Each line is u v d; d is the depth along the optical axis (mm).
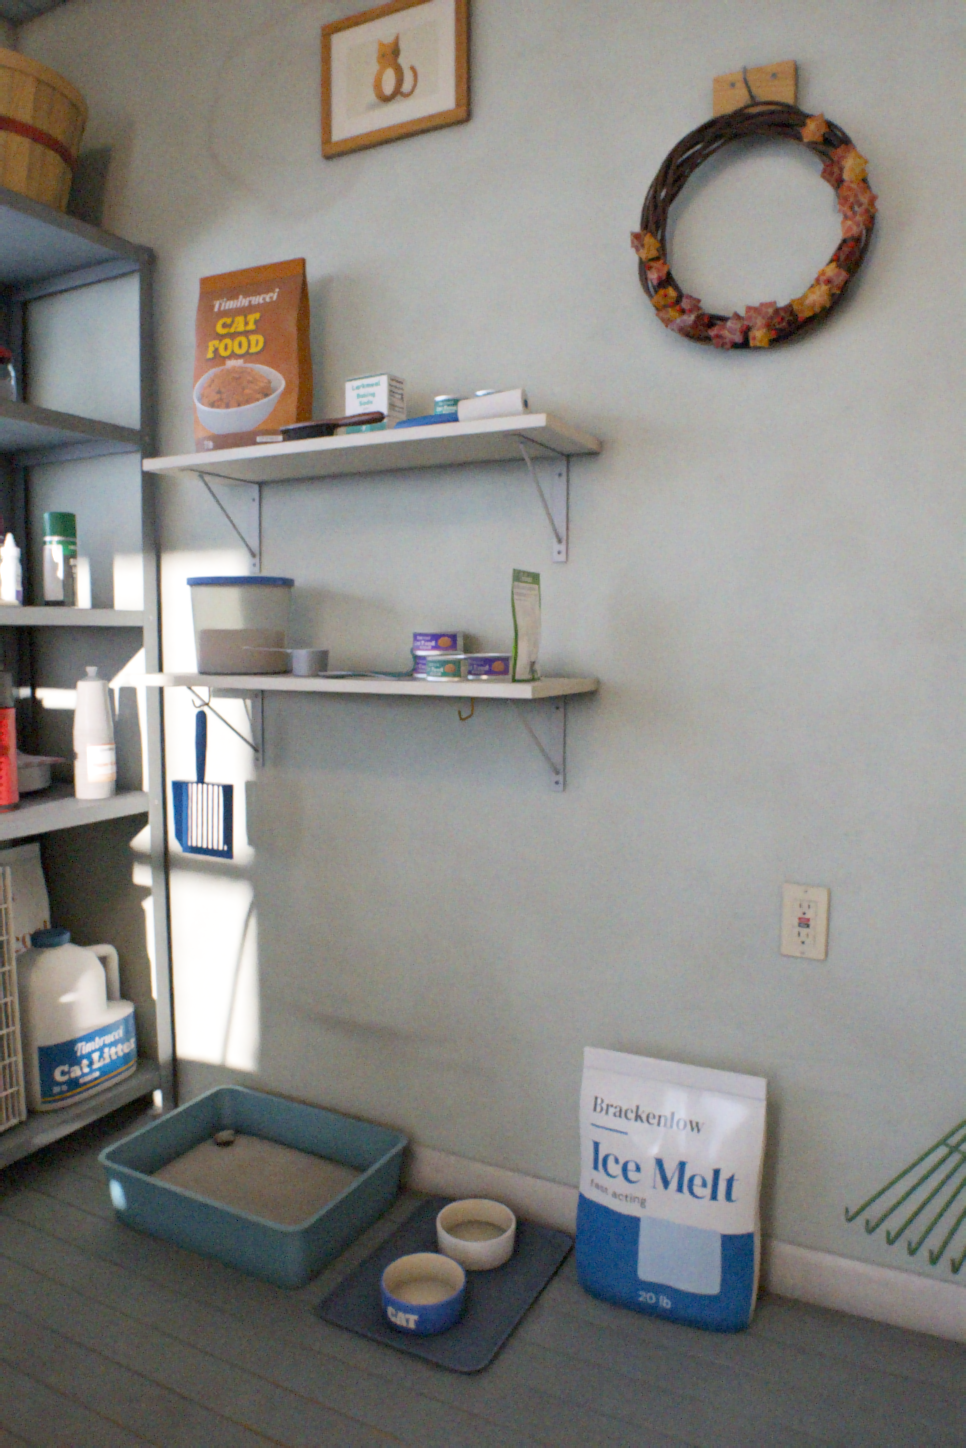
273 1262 1531
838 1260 1479
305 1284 1541
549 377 1582
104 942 2186
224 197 1855
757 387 1433
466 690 1406
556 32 1522
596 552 1572
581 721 1609
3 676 1778
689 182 1450
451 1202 1772
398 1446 1222
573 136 1526
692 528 1497
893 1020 1422
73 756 2179
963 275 1293
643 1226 1464
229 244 1858
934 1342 1402
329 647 1829
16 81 1664
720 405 1461
